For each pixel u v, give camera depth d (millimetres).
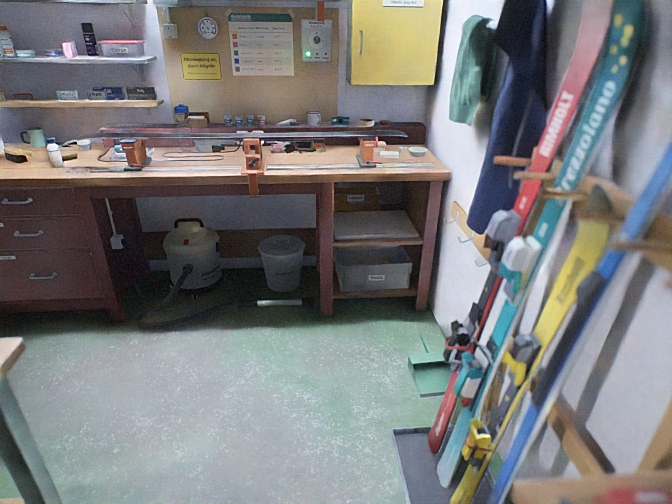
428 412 1935
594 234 1037
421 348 2305
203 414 1912
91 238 2210
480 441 1310
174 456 1730
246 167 2079
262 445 1778
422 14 2170
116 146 2259
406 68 2279
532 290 1467
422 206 2449
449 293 2289
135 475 1657
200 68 2394
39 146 2438
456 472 1670
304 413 1922
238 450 1756
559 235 1305
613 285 922
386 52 2237
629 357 1040
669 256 834
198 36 2323
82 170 2096
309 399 1993
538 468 1462
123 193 2127
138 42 2217
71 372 2125
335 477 1659
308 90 2494
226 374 2125
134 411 1922
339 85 2515
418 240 2382
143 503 1563
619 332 1070
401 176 2140
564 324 1293
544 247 1171
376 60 2251
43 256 2239
